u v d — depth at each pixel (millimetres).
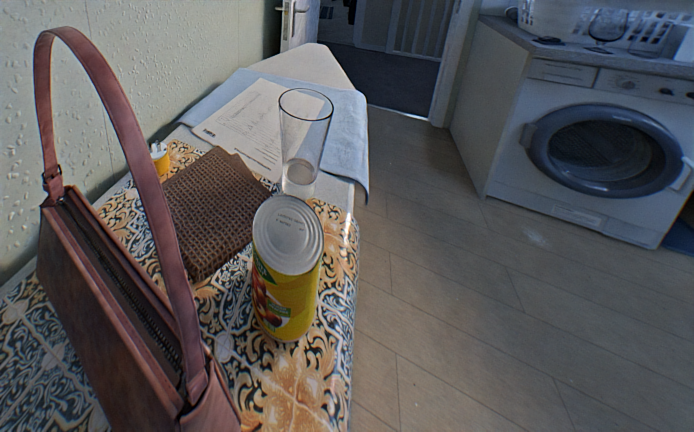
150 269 302
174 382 164
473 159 1411
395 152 1582
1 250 344
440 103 1778
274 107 617
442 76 1758
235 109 605
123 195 391
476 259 1036
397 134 1740
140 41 518
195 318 151
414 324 850
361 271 987
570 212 1166
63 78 390
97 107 448
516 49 1161
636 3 964
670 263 1038
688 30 891
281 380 226
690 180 919
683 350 807
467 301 909
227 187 397
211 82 798
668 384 742
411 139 1697
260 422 205
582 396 718
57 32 157
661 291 950
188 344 149
